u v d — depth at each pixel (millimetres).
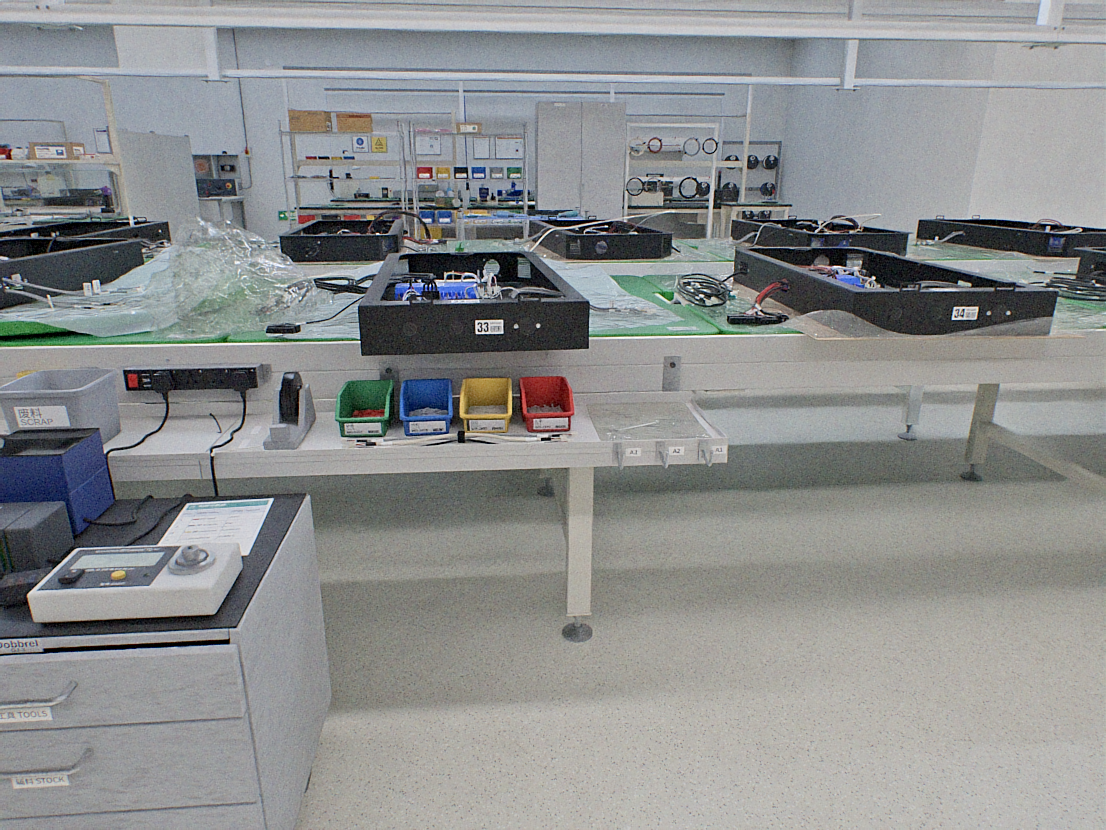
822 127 9752
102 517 1267
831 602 2070
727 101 10745
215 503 1319
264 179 10520
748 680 1753
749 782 1461
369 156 10548
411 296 1422
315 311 1891
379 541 2401
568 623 1971
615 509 2632
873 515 2593
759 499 2716
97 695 953
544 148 7590
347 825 1362
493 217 3973
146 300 1764
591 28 1820
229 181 10100
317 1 2787
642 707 1664
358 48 10104
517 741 1564
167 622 975
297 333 1634
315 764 1502
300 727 1261
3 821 1003
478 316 1451
